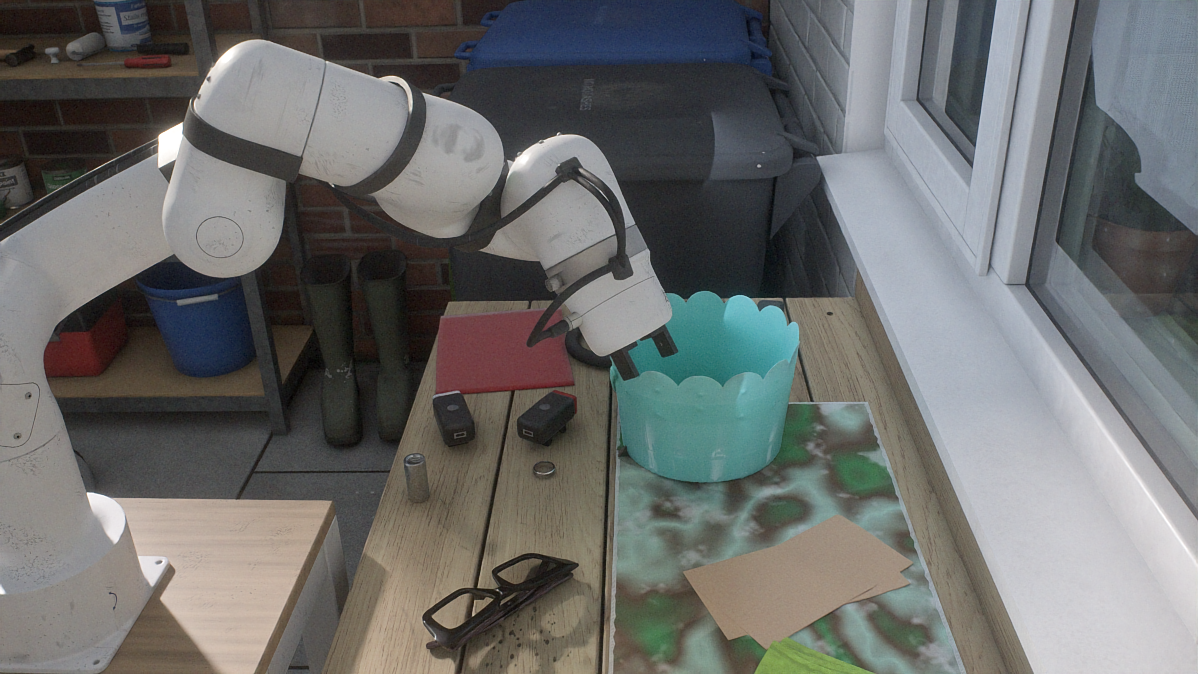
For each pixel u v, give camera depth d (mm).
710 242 1543
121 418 2731
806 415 1160
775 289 2450
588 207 770
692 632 877
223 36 2510
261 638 838
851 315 1365
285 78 692
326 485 2455
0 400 736
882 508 1015
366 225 2768
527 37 2043
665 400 1012
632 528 997
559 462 1096
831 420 1151
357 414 2587
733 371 1174
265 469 2517
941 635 867
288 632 880
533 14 2217
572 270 776
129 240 835
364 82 722
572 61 1981
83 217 823
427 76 2580
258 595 881
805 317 1363
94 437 2657
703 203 1511
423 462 1026
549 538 990
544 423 1094
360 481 2465
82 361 2656
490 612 866
